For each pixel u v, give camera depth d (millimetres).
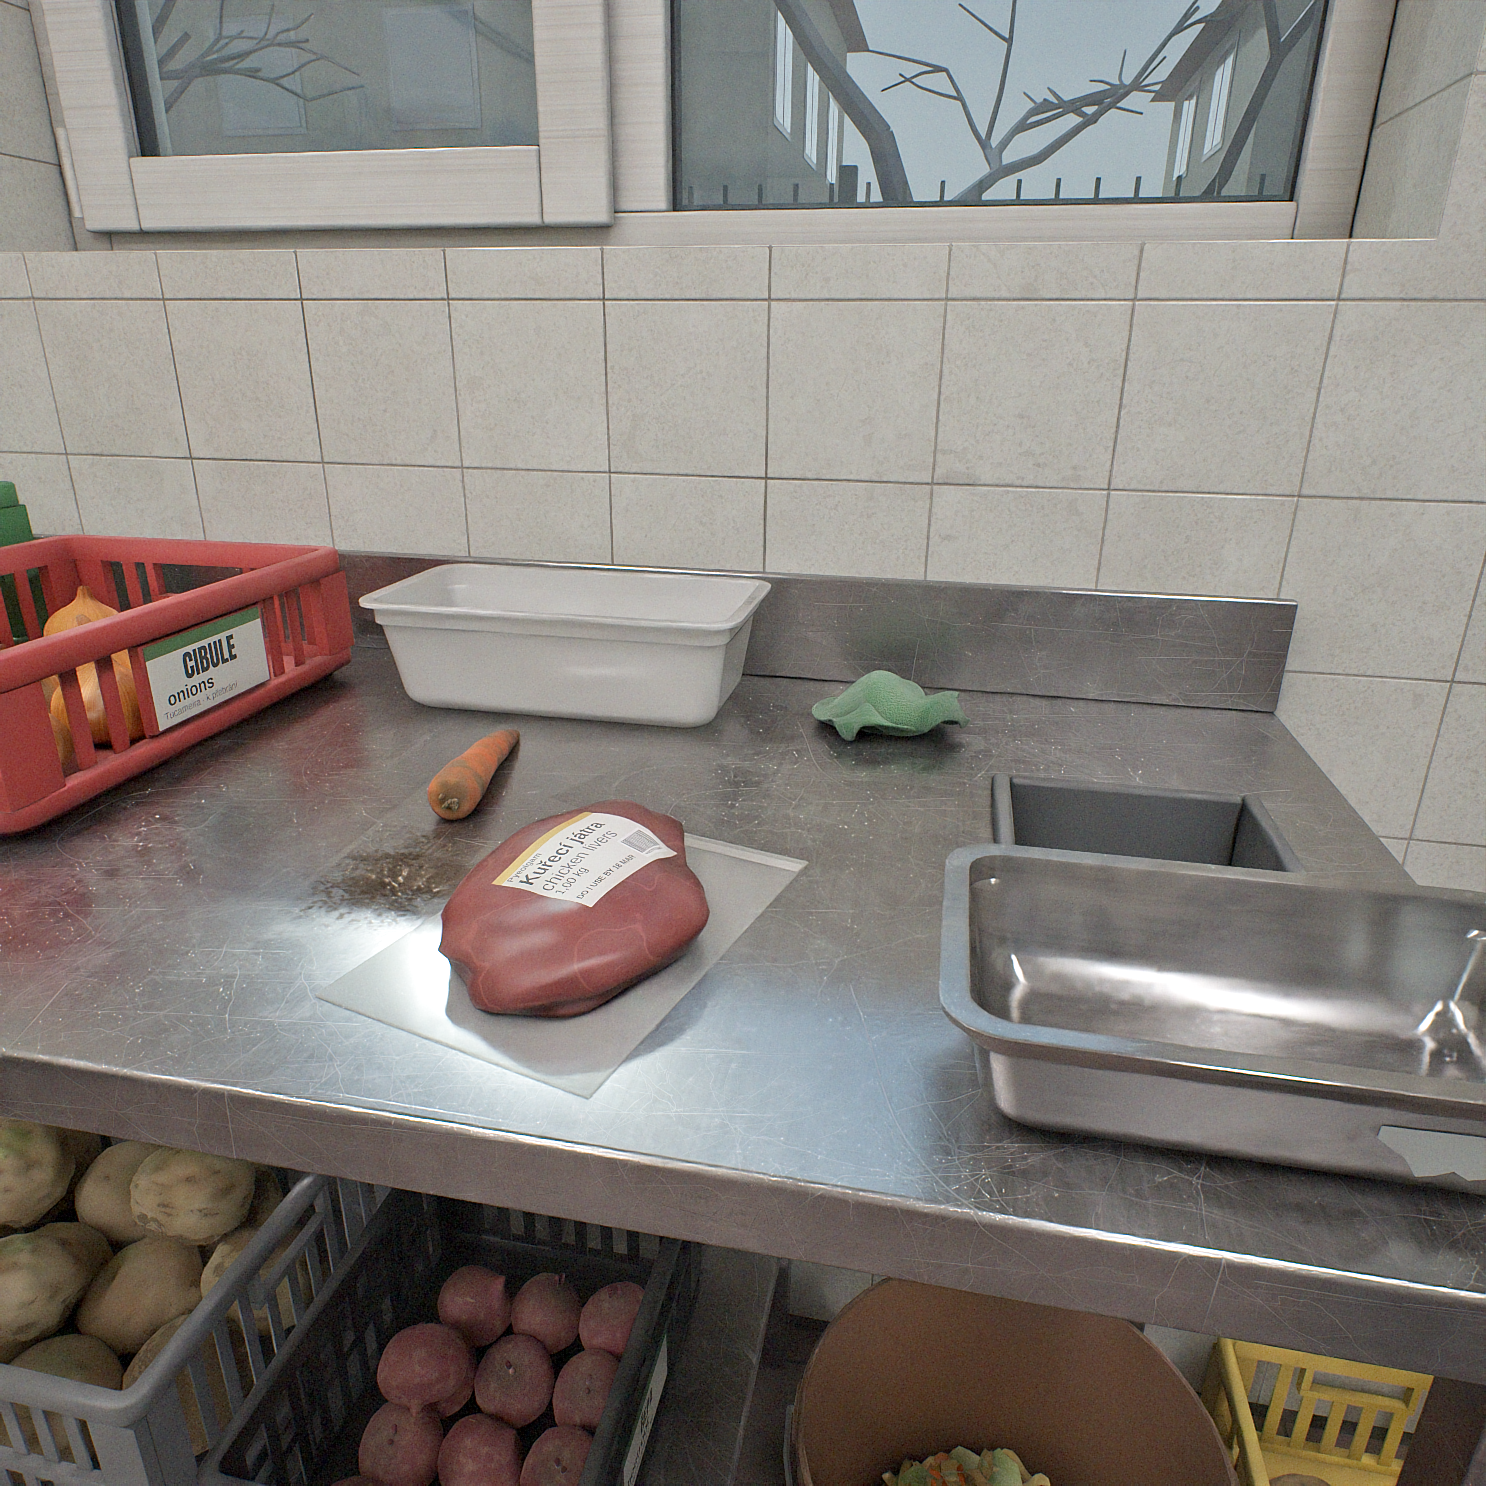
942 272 866
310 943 545
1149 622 905
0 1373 797
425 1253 1099
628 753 805
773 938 554
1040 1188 390
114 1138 1337
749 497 965
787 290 896
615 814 596
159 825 677
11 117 1137
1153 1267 369
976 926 482
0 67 1120
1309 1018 482
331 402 1019
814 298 894
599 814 595
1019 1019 482
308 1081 443
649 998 502
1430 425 831
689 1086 442
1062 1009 490
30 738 640
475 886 536
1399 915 477
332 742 821
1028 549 929
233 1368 905
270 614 879
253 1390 838
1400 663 898
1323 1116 372
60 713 748
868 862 637
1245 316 831
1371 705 915
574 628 815
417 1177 432
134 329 1035
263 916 570
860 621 958
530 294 942
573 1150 409
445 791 679
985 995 481
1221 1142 389
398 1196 1031
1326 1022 480
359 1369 985
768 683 976
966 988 401
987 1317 1019
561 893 518
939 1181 393
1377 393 831
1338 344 824
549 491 1004
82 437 1090
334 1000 498
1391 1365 363
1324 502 866
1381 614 887
